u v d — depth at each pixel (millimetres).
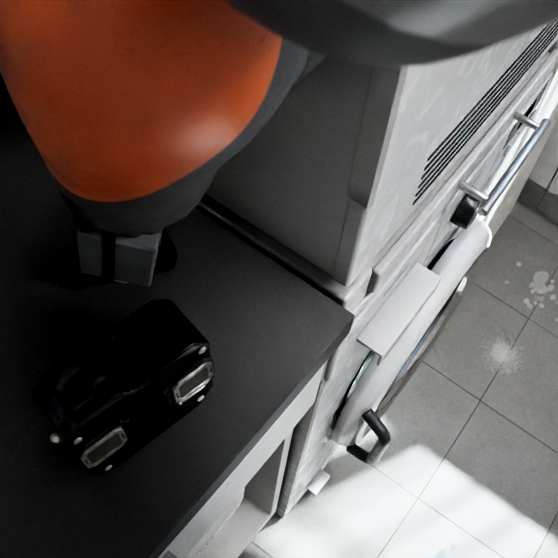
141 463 421
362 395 847
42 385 354
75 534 389
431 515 1275
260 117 265
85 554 381
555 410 1431
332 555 1218
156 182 273
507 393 1452
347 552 1223
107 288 502
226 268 520
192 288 507
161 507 404
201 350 384
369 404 855
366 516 1269
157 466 421
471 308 1588
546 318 1583
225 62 219
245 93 239
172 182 280
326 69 358
